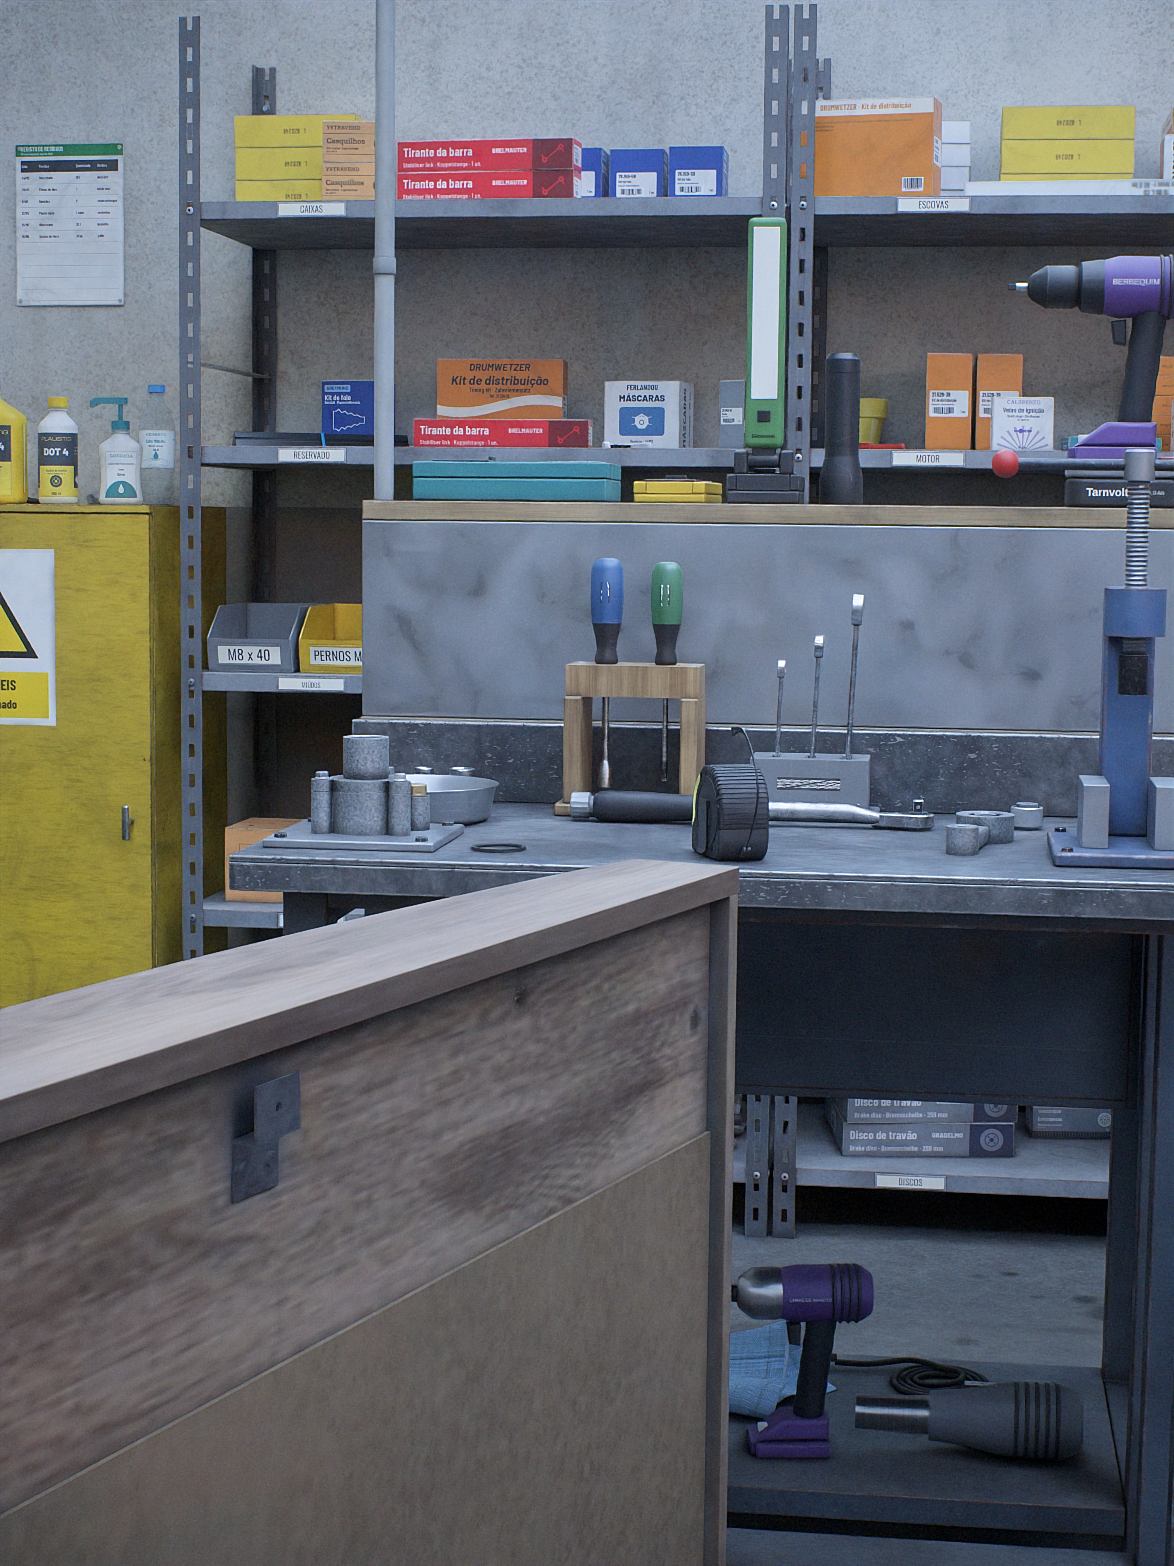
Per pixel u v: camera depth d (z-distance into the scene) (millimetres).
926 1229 4213
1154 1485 2412
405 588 2549
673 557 2507
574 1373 1607
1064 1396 2689
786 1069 2618
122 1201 1158
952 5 4381
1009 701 2473
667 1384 1746
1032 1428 2676
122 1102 1154
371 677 2563
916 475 4471
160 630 4283
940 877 2019
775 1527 2953
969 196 3946
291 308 4603
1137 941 2553
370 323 4585
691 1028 1758
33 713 4276
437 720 2545
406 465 4160
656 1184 1709
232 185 4596
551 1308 1571
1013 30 4370
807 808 2326
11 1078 1089
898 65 4404
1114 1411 2868
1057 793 2432
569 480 2523
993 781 2439
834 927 2596
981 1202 4384
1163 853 2081
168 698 4337
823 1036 2609
